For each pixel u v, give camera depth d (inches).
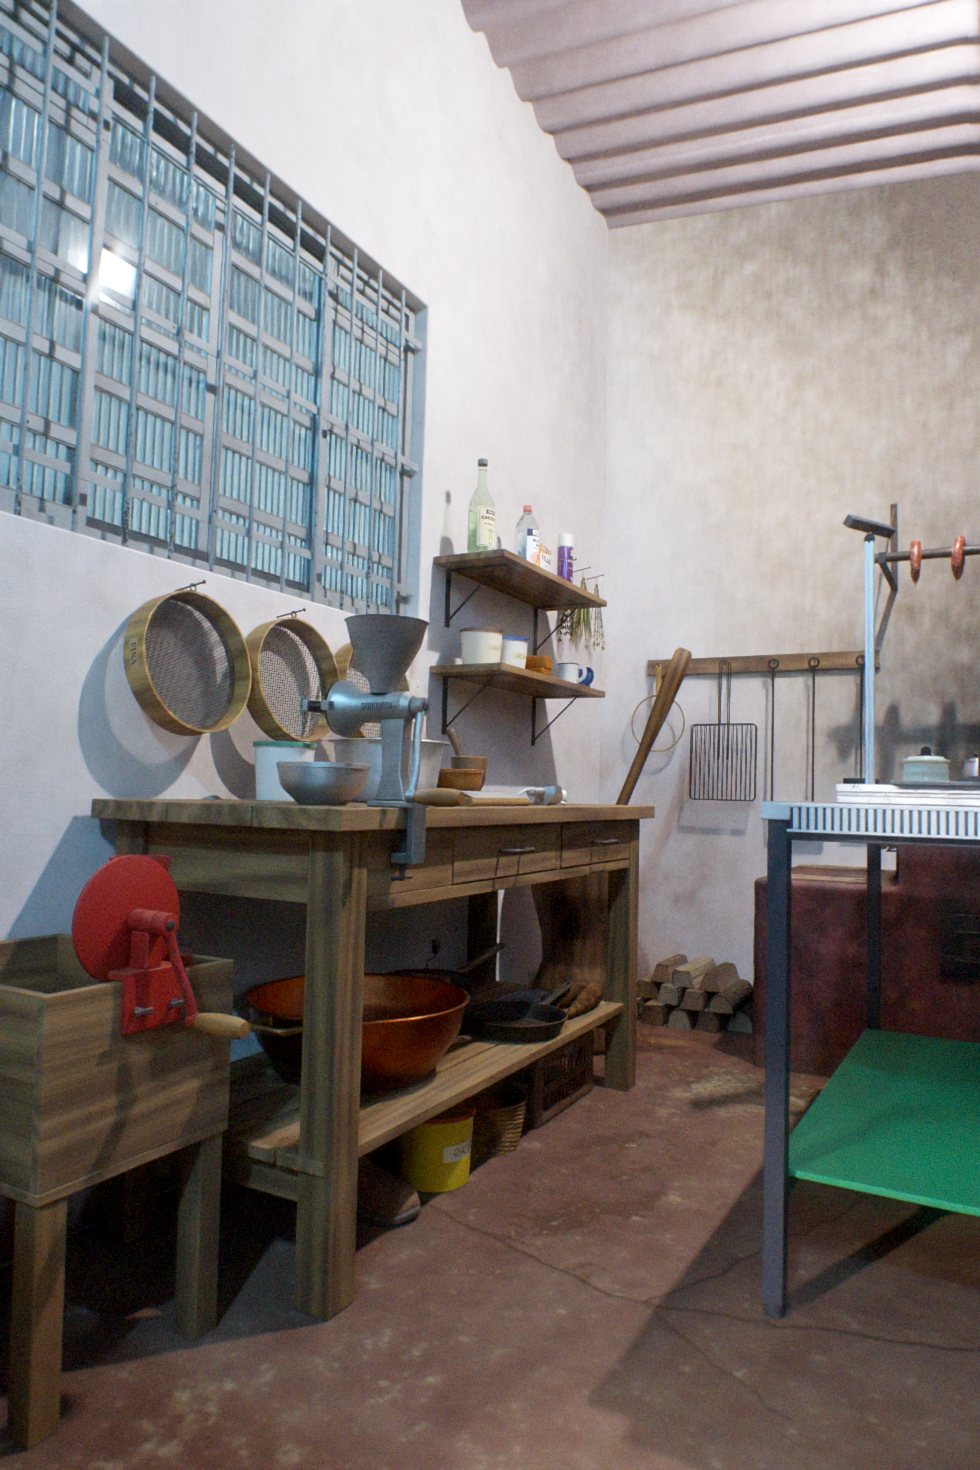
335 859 58.41
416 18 107.57
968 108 121.63
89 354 70.97
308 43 90.36
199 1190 54.52
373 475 100.33
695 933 146.07
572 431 146.61
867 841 57.17
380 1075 69.47
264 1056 79.50
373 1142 61.74
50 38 65.78
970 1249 67.37
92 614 68.38
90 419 71.05
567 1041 89.62
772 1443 46.50
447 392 113.16
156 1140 51.45
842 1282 62.47
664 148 140.02
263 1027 65.95
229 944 80.35
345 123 95.55
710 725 145.33
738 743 144.86
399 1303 58.75
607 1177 79.12
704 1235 68.93
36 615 64.34
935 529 133.29
